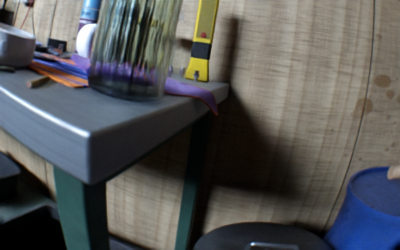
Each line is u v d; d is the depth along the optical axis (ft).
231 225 1.581
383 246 0.854
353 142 2.051
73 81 0.864
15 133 0.481
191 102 1.127
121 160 0.551
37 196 2.483
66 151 0.438
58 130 0.446
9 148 2.984
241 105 2.323
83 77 1.018
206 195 2.290
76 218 0.529
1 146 3.050
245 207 2.194
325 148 2.109
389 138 1.957
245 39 2.376
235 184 2.247
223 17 2.439
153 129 0.735
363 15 2.157
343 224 1.297
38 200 2.399
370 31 2.127
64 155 0.438
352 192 1.376
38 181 2.782
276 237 1.401
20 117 0.478
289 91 2.246
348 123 2.088
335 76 2.167
